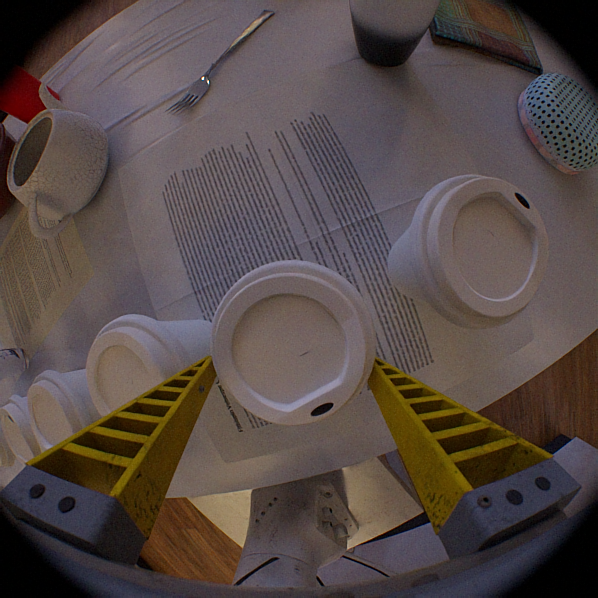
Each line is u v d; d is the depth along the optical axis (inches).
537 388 34.30
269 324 4.18
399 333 7.76
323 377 4.12
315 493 12.87
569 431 33.26
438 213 3.84
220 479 8.55
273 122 7.93
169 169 8.35
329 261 7.91
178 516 42.19
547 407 34.02
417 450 2.56
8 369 8.09
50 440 5.00
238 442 8.40
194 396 3.67
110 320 8.80
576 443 28.12
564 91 4.91
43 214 7.09
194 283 8.36
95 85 8.73
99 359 4.57
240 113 8.03
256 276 4.40
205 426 8.51
